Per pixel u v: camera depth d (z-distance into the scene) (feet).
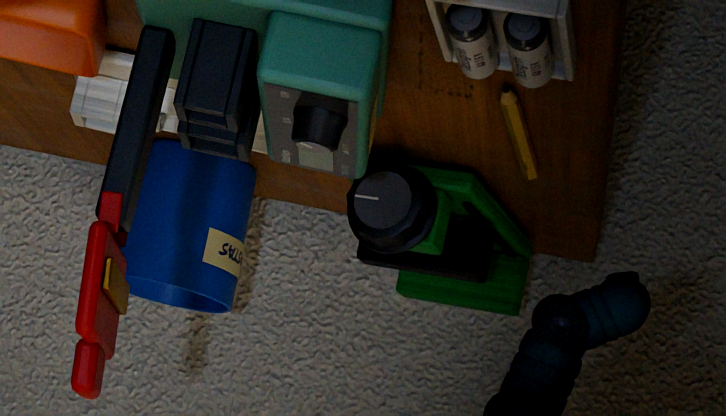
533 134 2.706
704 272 3.420
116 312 2.476
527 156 2.755
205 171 3.266
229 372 3.572
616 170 3.504
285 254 3.607
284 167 3.293
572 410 3.411
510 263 3.271
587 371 3.422
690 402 3.367
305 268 3.591
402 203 2.901
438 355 3.491
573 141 2.688
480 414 3.446
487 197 3.032
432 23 2.351
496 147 2.821
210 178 3.265
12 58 2.756
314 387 3.528
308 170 3.269
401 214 2.897
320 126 2.290
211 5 2.302
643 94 3.529
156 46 2.438
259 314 3.588
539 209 3.116
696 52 3.526
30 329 3.685
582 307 1.652
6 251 3.738
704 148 3.477
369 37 2.230
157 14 2.396
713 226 3.437
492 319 3.485
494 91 2.556
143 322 3.636
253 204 3.647
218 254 3.250
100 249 2.305
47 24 2.531
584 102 2.501
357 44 2.230
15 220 3.750
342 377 3.521
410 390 3.486
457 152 2.905
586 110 2.532
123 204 2.394
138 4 2.379
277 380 3.548
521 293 3.280
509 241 3.198
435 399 3.471
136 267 3.236
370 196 2.927
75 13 2.531
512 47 2.188
